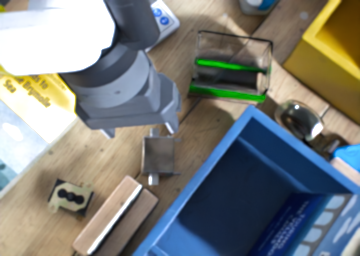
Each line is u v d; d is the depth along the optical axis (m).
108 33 0.507
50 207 0.796
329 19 0.894
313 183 0.791
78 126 0.828
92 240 0.754
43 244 0.782
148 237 0.688
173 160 0.797
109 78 0.548
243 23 0.891
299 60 0.825
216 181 0.814
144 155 0.794
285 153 0.768
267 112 0.857
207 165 0.716
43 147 0.787
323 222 0.678
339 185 0.734
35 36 0.459
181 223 0.795
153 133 0.817
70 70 0.504
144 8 0.501
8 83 0.807
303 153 0.730
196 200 0.805
